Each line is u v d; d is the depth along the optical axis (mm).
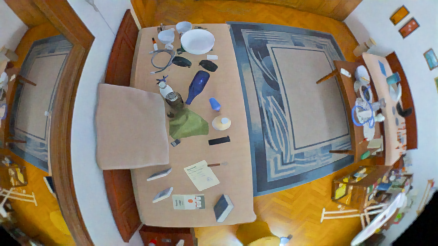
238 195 844
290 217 1131
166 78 1113
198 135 986
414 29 632
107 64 883
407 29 788
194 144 964
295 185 1287
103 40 807
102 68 822
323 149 1432
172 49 1202
